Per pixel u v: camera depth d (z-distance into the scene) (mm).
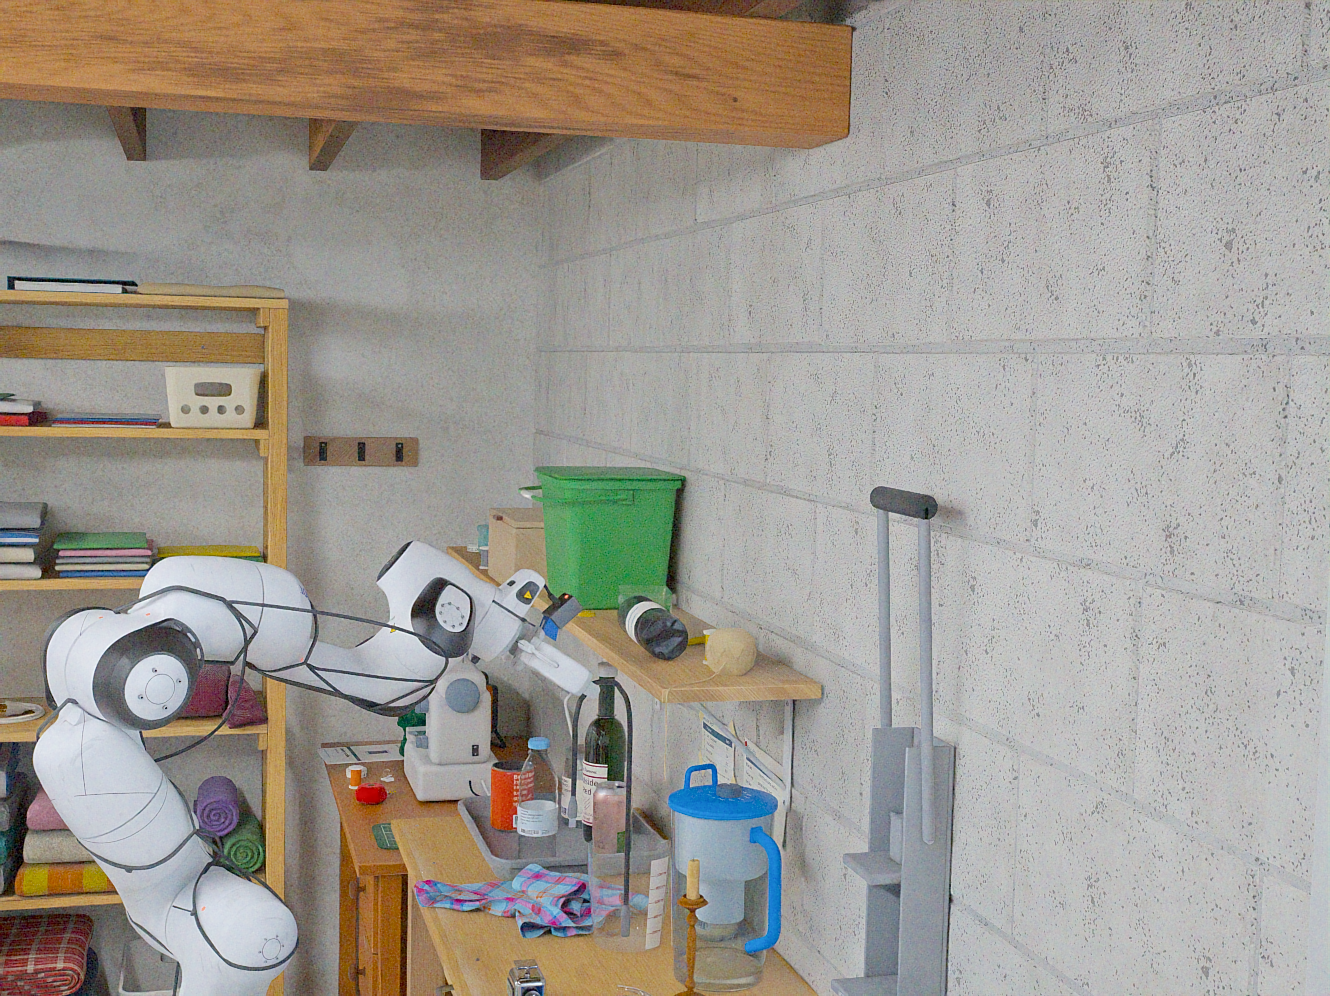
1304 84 1240
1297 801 1241
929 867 1806
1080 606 1549
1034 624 1635
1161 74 1421
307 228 3928
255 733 3994
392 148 3965
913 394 1917
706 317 2708
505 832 2902
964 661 1785
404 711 2076
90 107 3777
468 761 3500
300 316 3940
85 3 1847
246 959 1793
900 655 1949
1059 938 1589
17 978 3509
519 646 2099
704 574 2710
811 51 2078
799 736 2283
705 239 2715
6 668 3829
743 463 2517
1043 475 1620
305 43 1914
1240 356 1313
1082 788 1548
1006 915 1692
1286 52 1257
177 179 3840
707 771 2691
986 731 1746
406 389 4022
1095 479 1526
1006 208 1693
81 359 3817
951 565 1817
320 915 4073
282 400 3574
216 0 1884
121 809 1751
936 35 1858
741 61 2055
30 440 3802
